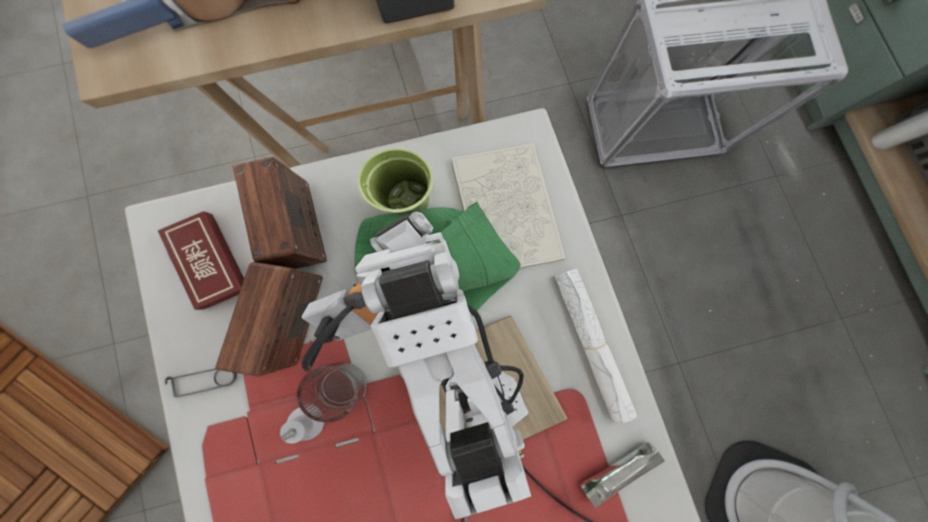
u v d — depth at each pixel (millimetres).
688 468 1178
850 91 1159
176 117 1331
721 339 1238
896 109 1225
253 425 485
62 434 1146
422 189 535
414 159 467
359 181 449
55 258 1253
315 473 477
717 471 1171
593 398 497
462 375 218
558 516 473
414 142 547
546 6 1413
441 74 1367
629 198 1306
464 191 529
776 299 1259
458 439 241
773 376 1222
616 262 1272
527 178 533
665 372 1220
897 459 1189
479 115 953
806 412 1207
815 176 1325
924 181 1190
